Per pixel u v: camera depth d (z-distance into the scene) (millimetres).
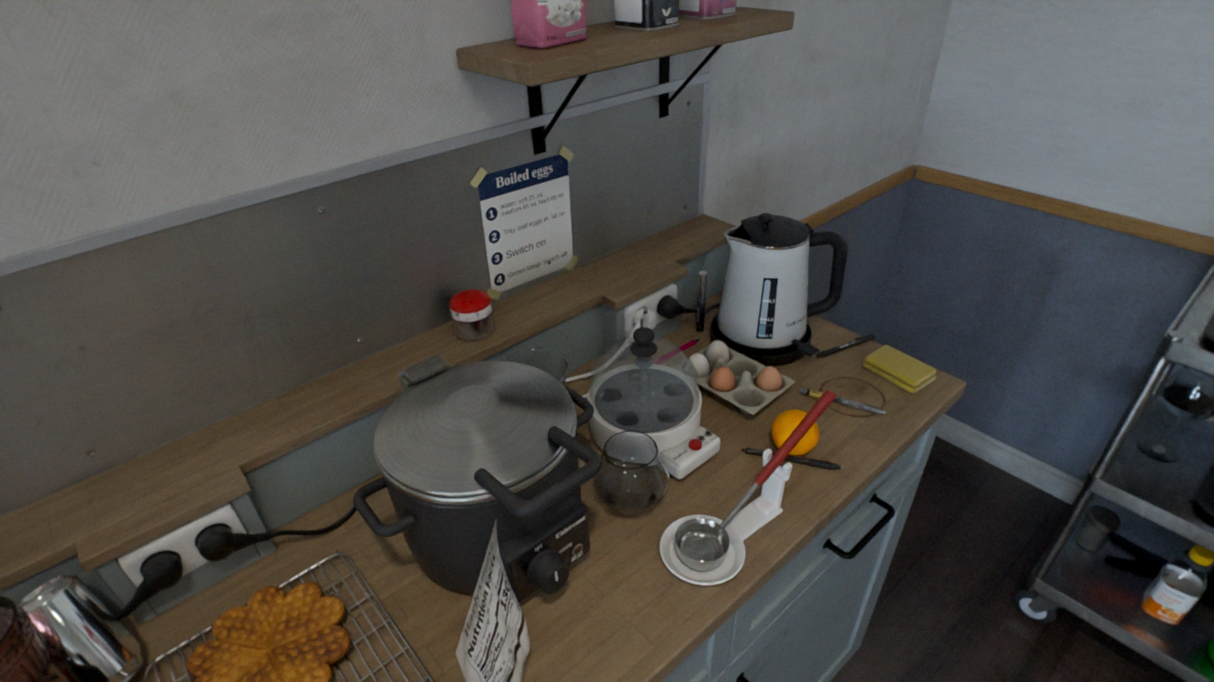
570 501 722
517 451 662
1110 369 1709
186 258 729
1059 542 1457
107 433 749
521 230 1030
